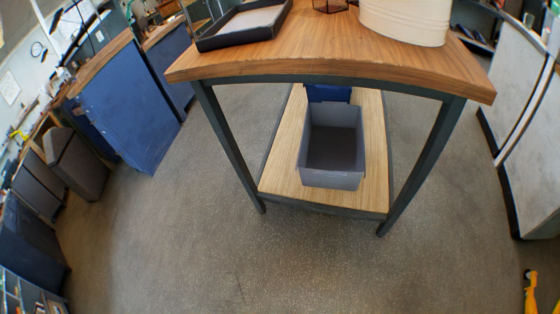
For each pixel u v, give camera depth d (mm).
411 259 779
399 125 1248
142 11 3338
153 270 1040
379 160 916
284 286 878
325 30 382
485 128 965
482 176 840
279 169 1024
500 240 586
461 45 283
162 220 1244
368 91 1216
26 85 1561
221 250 1049
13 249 513
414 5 244
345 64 308
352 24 385
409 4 248
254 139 1470
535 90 355
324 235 978
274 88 1786
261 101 1714
